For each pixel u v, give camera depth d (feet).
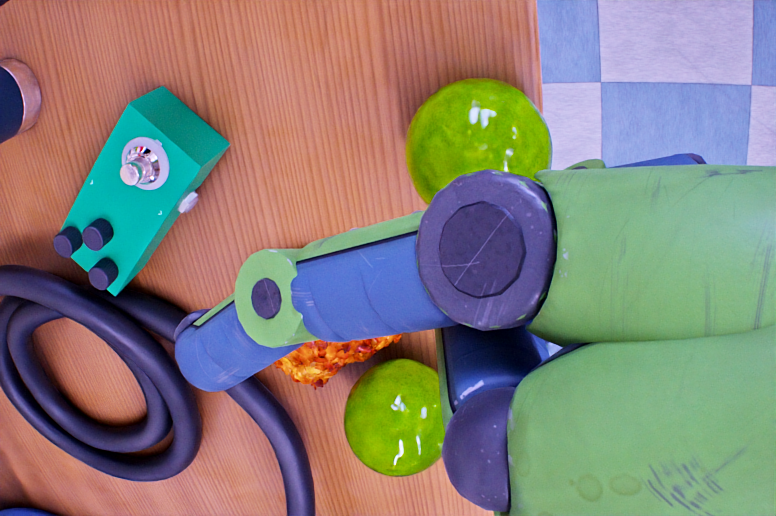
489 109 0.669
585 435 0.210
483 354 0.293
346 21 0.804
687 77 3.292
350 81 0.845
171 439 1.281
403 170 0.898
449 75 0.819
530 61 0.791
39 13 0.853
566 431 0.216
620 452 0.200
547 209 0.249
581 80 3.433
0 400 1.366
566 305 0.235
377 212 0.937
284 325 0.337
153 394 1.137
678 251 0.201
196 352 0.383
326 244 0.328
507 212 0.255
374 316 0.311
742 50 3.135
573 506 0.214
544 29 3.327
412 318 0.301
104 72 0.890
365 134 0.880
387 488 1.234
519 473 0.230
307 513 1.148
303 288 0.325
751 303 0.184
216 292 1.060
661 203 0.214
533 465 0.225
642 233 0.213
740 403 0.176
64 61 0.890
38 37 0.874
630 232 0.216
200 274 1.047
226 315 0.368
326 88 0.855
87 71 0.893
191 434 1.148
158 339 1.140
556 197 0.248
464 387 0.280
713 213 0.199
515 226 0.253
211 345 0.374
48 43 0.877
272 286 0.338
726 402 0.179
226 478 1.311
